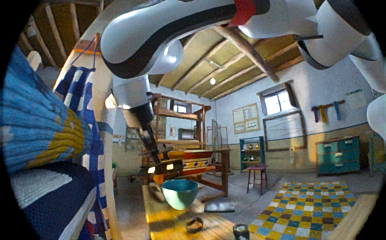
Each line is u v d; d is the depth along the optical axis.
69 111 0.091
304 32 0.132
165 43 0.114
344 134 1.210
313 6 0.081
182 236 0.259
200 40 1.977
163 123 3.440
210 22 0.104
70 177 0.076
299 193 1.118
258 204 1.195
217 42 2.016
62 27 0.815
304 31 0.129
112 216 0.325
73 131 0.091
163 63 0.165
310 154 1.857
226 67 2.648
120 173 2.446
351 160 0.842
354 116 1.019
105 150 0.363
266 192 1.518
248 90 3.649
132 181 2.167
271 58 2.135
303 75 2.113
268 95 3.203
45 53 0.969
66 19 0.737
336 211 0.405
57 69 1.635
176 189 0.567
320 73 1.709
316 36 0.112
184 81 3.516
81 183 0.091
